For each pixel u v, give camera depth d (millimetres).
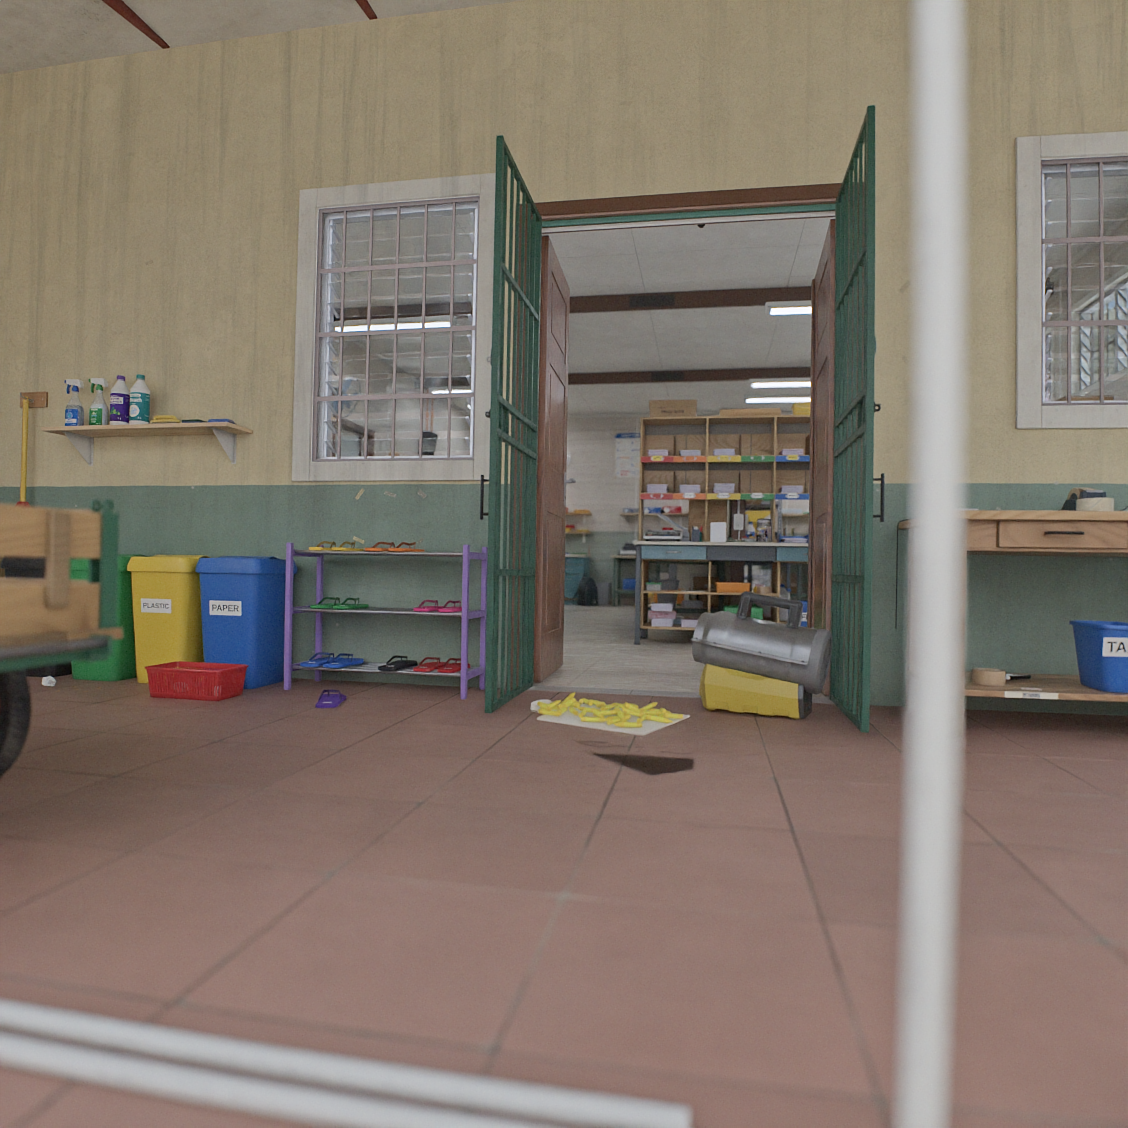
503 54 3308
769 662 2700
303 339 3445
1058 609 2889
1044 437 2903
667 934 1075
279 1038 815
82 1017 799
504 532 2790
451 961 989
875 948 1039
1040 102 2912
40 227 3736
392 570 3378
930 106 461
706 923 1111
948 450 456
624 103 3209
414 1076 724
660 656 4633
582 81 3243
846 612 2747
